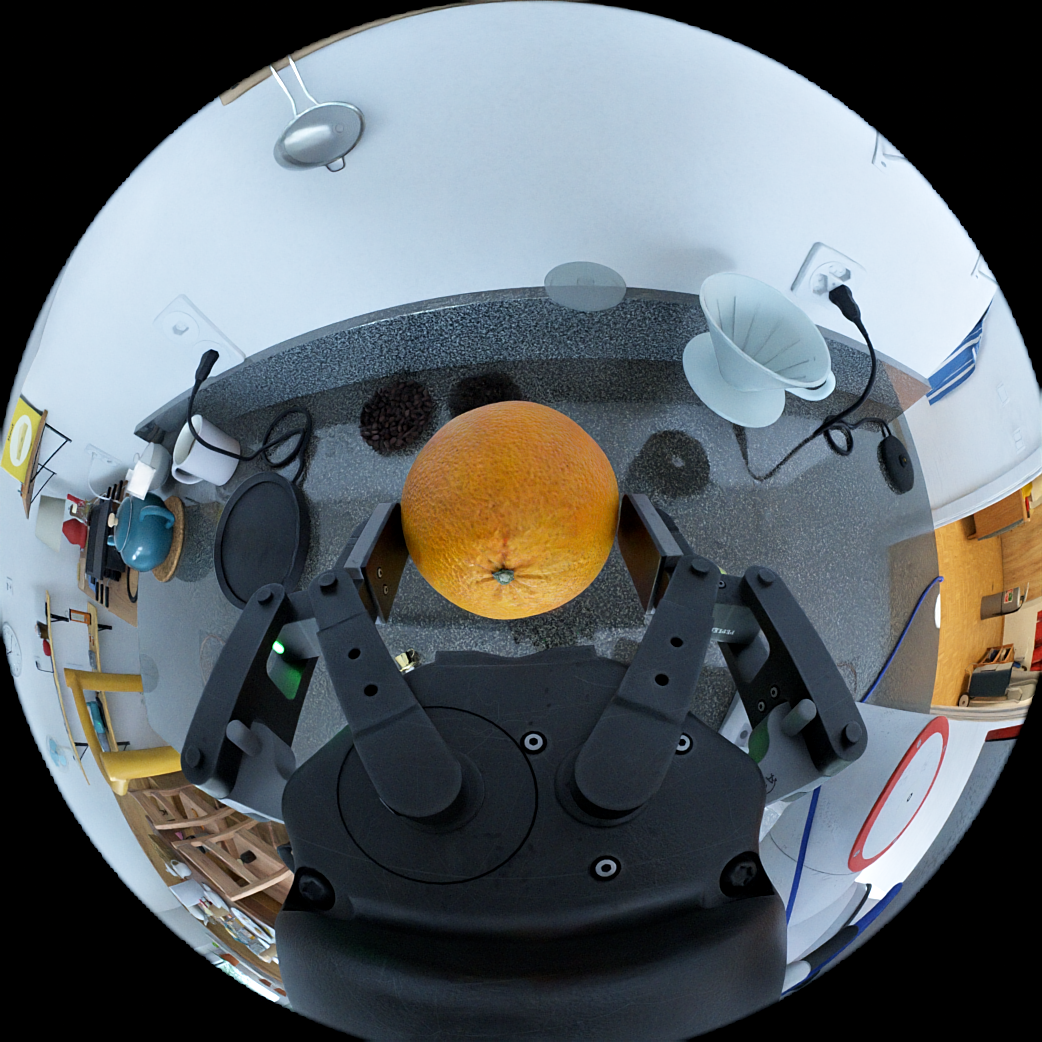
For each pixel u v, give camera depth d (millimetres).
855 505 319
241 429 426
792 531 323
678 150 125
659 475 350
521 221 221
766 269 225
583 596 331
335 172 135
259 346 322
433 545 98
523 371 392
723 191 153
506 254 259
